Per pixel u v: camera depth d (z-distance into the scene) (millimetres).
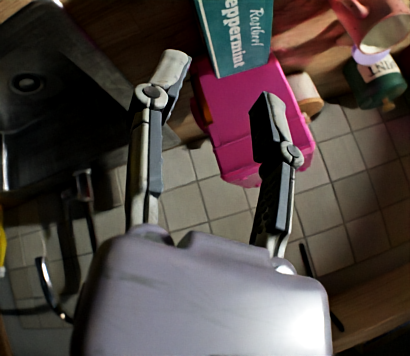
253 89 302
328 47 393
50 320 633
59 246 670
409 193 541
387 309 355
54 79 504
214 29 202
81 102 599
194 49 329
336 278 547
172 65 98
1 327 650
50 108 596
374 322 335
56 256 667
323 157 596
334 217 566
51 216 693
